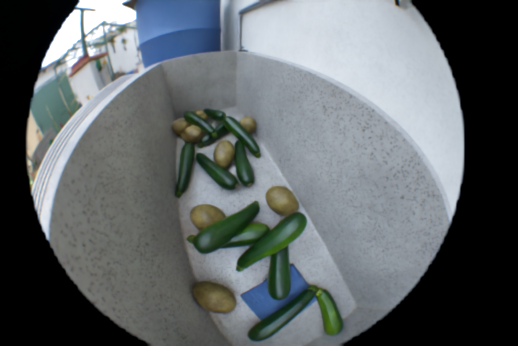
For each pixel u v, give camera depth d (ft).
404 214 0.205
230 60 1.696
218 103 2.147
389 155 0.318
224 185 1.071
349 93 0.461
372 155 0.409
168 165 1.107
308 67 0.815
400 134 0.254
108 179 0.310
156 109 1.068
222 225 0.690
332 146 0.651
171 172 1.135
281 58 1.064
